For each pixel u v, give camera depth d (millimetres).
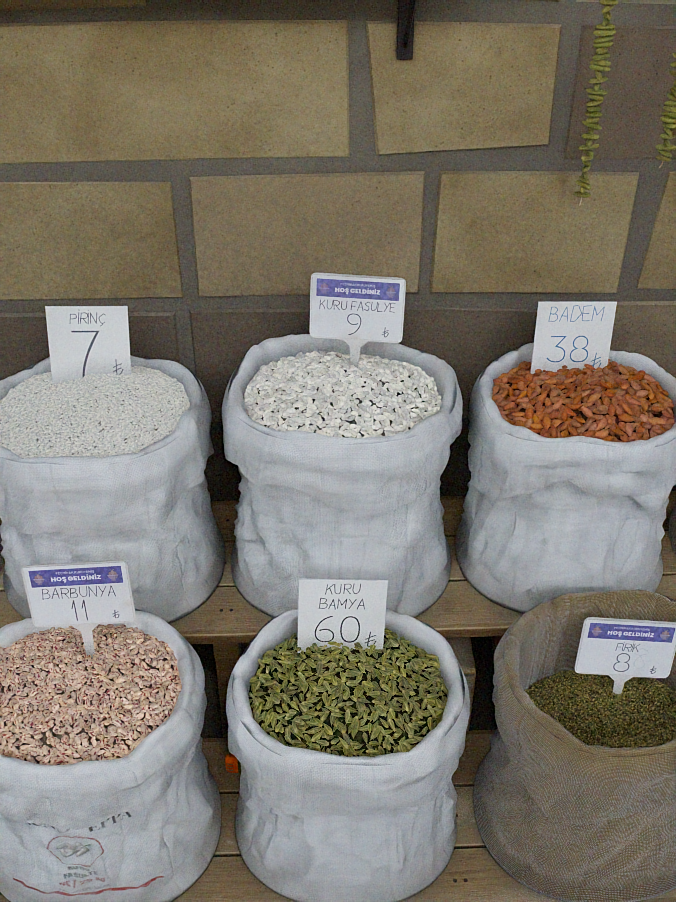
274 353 1750
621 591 1642
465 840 1684
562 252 1754
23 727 1447
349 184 1669
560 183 1682
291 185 1666
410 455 1551
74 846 1473
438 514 1785
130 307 1790
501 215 1710
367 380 1662
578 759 1412
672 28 1545
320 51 1546
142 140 1616
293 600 1727
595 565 1702
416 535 1679
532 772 1476
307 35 1531
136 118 1595
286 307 1802
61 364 1701
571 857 1546
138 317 1796
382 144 1632
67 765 1376
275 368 1730
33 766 1370
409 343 1851
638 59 1571
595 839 1512
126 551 1642
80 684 1476
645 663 1613
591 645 1601
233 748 1512
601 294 1811
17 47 1523
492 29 1536
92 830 1455
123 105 1582
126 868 1528
